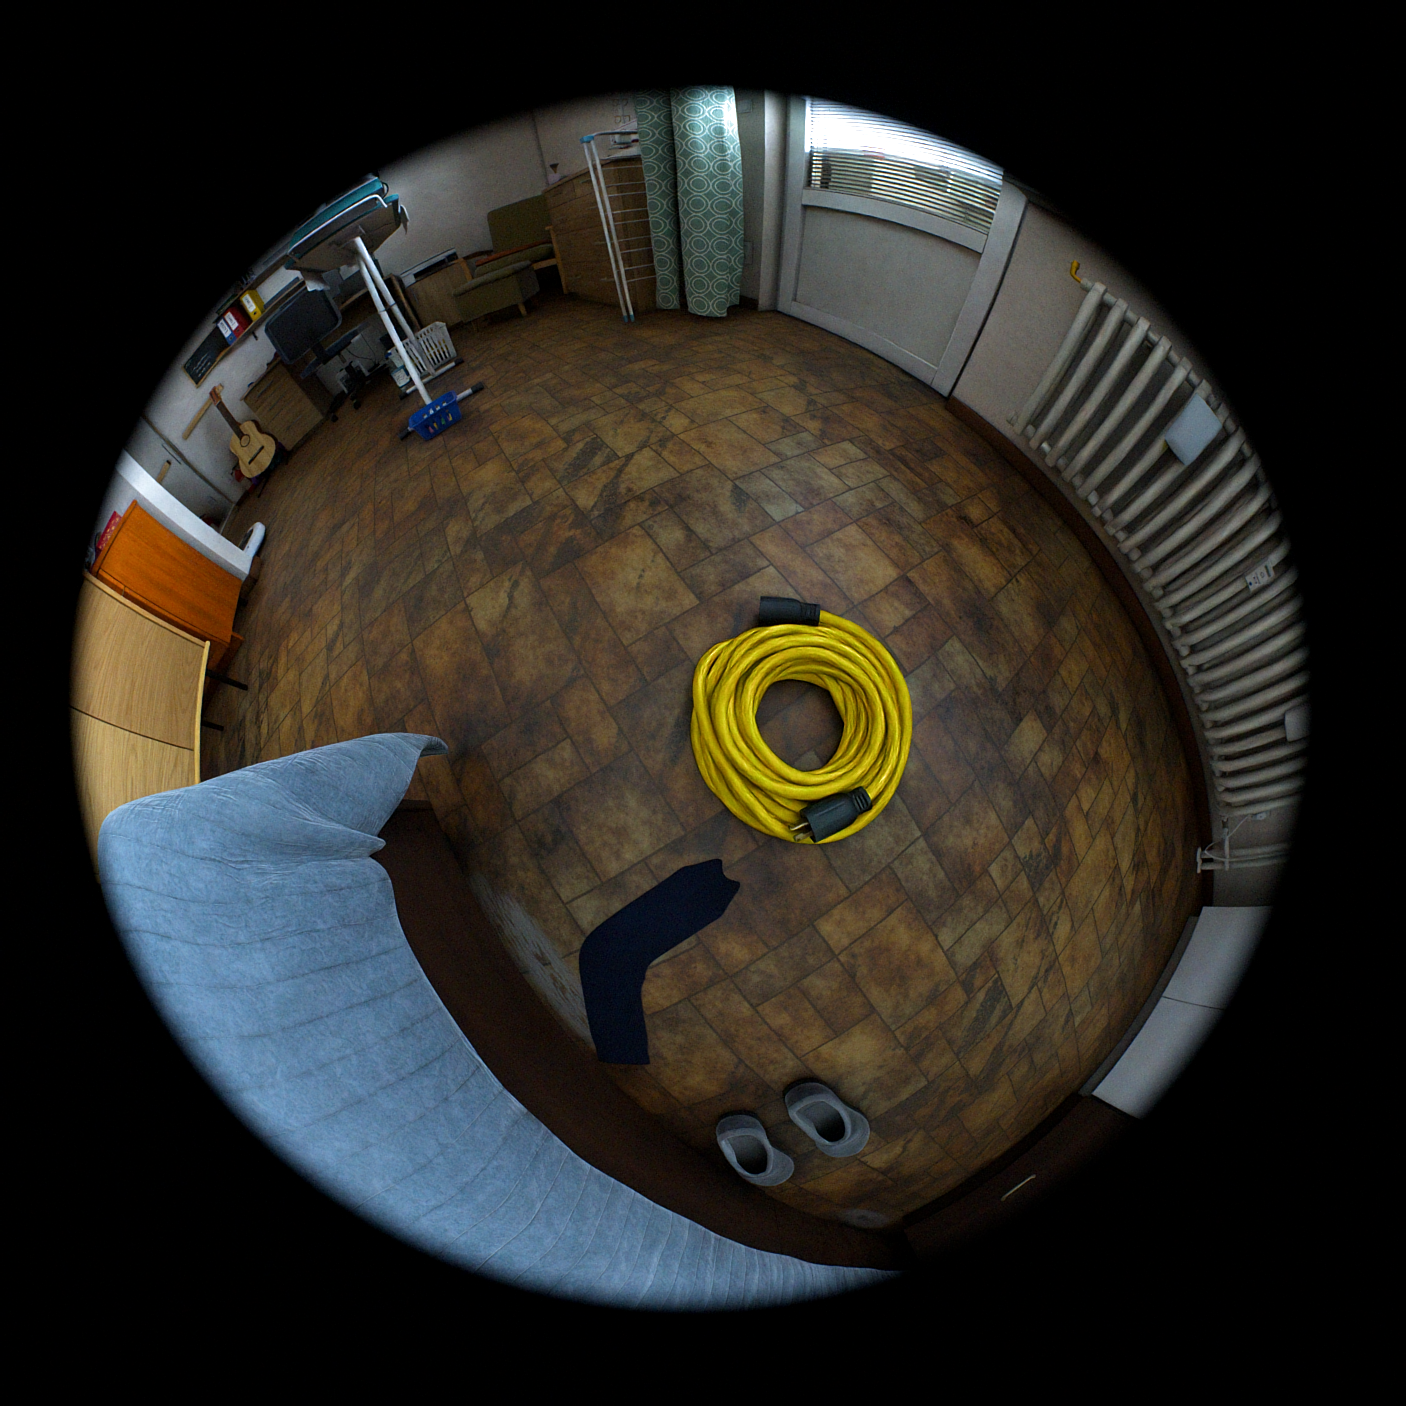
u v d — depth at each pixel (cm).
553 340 94.3
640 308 96.6
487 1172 8.0
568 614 55.7
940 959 38.3
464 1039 20.6
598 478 64.3
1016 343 36.2
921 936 39.8
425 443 77.4
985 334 41.7
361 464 81.1
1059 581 54.8
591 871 45.2
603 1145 19.9
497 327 114.9
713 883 43.8
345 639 58.4
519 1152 12.2
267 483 109.4
